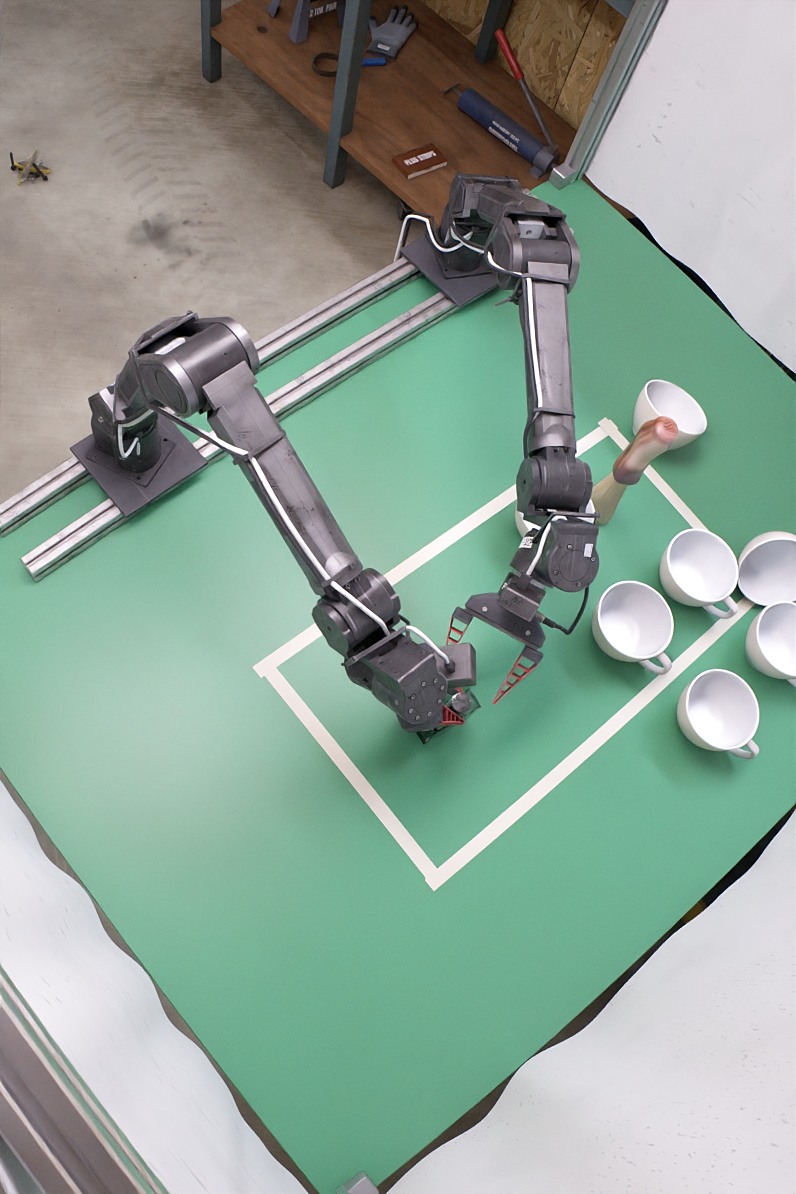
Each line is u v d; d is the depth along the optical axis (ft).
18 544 3.681
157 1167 1.545
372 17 6.925
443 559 3.694
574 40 6.281
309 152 7.294
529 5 6.388
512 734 3.519
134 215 7.082
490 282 3.915
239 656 3.578
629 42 3.465
